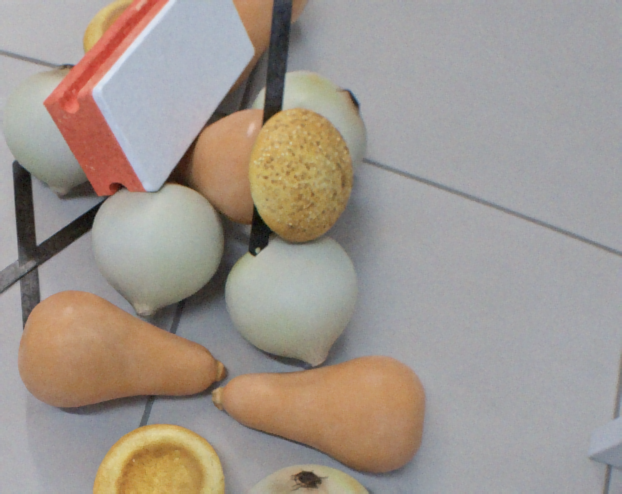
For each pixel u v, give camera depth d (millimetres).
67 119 497
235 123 506
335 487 471
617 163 607
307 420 508
